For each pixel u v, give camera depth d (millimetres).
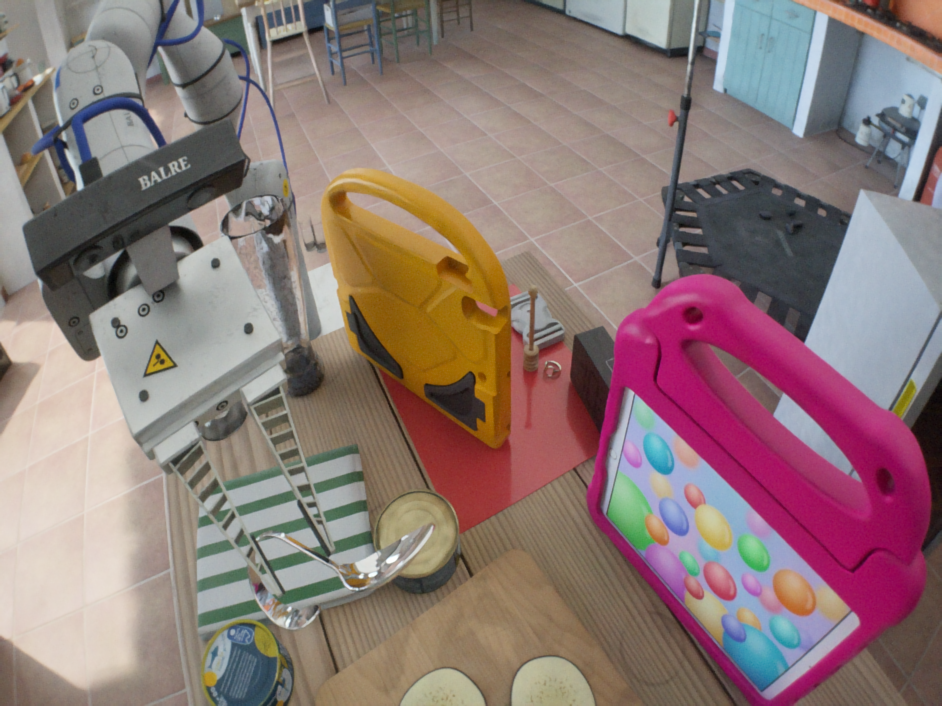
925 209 963
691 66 1577
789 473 276
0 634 1141
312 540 499
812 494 264
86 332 281
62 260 194
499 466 570
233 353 278
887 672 1054
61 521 1460
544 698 384
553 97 3684
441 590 479
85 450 1672
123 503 1524
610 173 2850
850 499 250
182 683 1152
